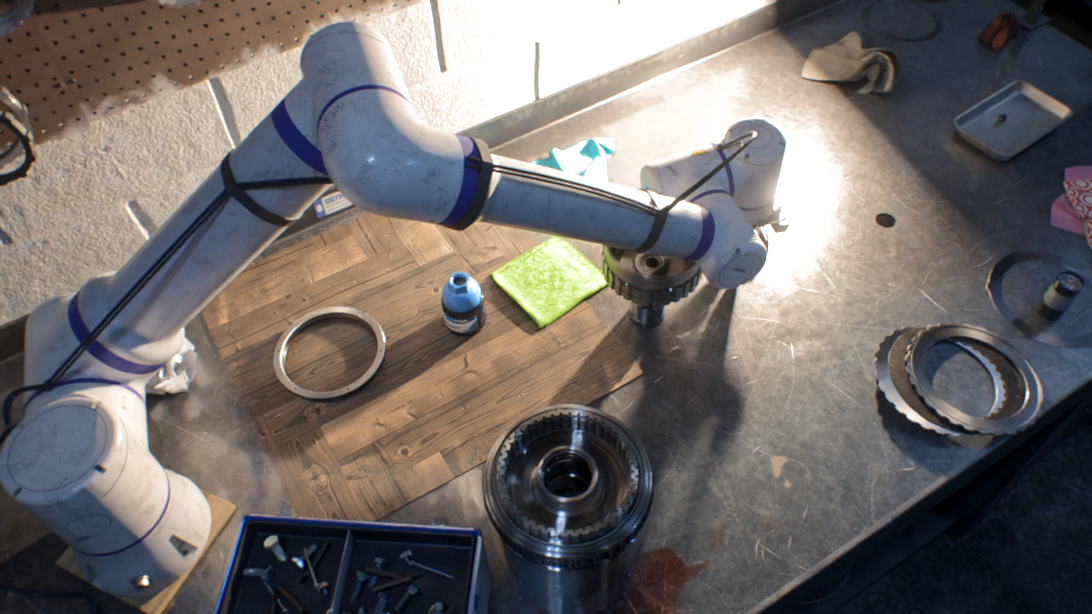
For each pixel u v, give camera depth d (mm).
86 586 1286
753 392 1472
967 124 1857
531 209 1076
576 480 1290
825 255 1654
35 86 1224
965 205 1727
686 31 1949
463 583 1151
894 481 1367
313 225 1721
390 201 965
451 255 1667
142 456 1168
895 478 1370
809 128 1874
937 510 2177
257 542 1190
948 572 2186
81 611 1263
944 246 1663
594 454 1257
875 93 1941
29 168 1213
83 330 1162
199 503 1316
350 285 1627
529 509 1207
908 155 1818
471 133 1784
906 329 1532
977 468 1443
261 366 1519
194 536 1285
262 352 1537
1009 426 1399
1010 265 1629
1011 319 1553
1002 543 2229
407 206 979
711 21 1966
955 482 1413
